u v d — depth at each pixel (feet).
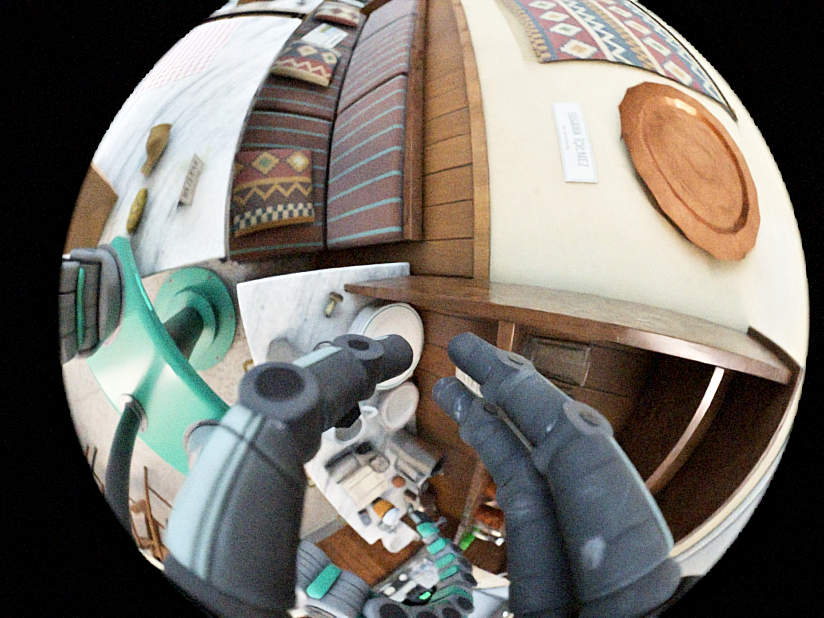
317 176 2.133
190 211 0.632
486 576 3.258
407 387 2.083
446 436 2.217
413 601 4.653
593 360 1.125
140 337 0.315
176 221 0.552
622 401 0.998
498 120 1.132
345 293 1.502
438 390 0.292
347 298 1.524
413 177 1.577
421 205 1.728
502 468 0.174
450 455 2.266
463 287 1.169
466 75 1.038
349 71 1.504
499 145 1.215
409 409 2.195
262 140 1.337
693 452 0.454
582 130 0.788
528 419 0.165
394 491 2.414
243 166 1.194
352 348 0.215
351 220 2.050
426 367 2.141
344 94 1.674
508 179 1.273
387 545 2.789
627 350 0.956
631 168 0.690
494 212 1.419
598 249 1.029
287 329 1.178
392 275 1.843
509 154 1.198
